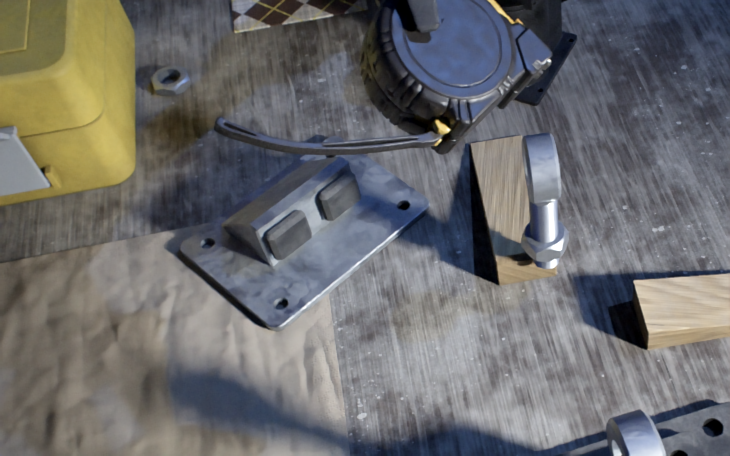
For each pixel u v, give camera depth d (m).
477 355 0.692
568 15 0.915
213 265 0.742
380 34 0.417
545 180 0.610
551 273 0.729
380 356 0.695
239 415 0.670
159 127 0.845
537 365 0.685
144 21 0.931
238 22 0.924
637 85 0.854
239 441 0.658
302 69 0.884
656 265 0.734
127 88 0.842
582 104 0.843
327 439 0.656
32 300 0.737
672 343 0.687
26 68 0.713
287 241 0.721
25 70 0.712
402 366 0.690
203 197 0.795
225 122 0.392
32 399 0.686
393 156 0.814
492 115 0.839
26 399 0.686
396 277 0.738
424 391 0.676
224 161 0.818
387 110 0.436
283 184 0.771
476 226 0.765
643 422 0.492
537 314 0.711
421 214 0.768
